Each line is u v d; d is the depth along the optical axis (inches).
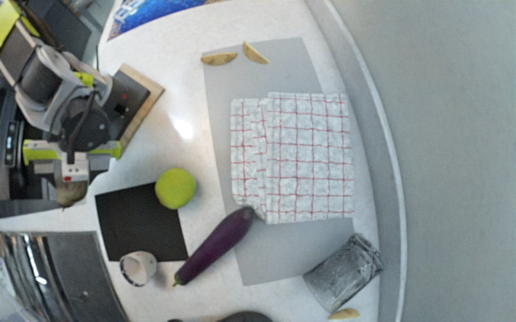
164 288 12.11
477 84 3.29
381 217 11.86
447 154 5.91
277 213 11.83
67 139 5.15
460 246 4.94
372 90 10.37
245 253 12.44
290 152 12.46
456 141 5.22
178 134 13.27
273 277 12.26
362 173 12.99
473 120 4.01
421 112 7.14
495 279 2.17
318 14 13.21
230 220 11.04
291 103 12.79
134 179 12.96
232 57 13.51
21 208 23.16
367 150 12.65
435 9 3.58
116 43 14.38
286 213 11.96
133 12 14.85
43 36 3.79
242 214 10.83
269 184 12.26
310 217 11.85
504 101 2.17
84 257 11.89
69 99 5.17
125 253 12.35
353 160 12.53
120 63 14.05
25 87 3.05
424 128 7.20
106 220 12.60
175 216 12.70
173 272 12.28
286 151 12.47
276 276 12.27
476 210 4.19
